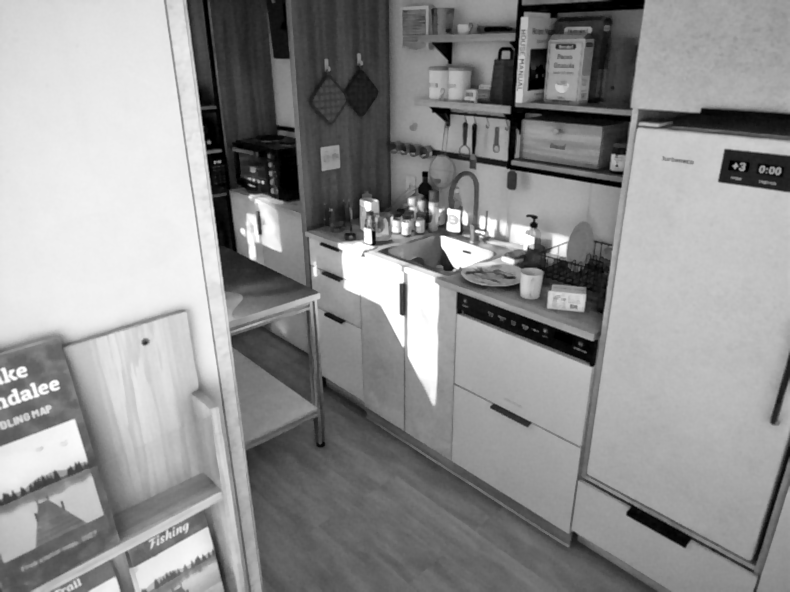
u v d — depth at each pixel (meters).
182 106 0.599
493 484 2.482
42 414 0.563
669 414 1.795
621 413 1.918
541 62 2.271
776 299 1.492
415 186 3.164
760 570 1.748
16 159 0.512
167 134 0.594
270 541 2.323
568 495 2.193
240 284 2.662
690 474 1.798
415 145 3.023
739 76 1.425
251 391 2.899
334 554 2.262
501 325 2.205
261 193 3.744
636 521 2.001
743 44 1.401
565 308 2.074
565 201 2.525
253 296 2.533
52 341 0.561
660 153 1.602
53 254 0.553
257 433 2.585
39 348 0.555
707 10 1.436
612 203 2.372
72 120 0.533
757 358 1.564
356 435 2.950
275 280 2.704
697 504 1.809
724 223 1.532
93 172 0.557
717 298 1.597
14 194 0.518
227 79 3.644
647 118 1.691
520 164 2.355
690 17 1.467
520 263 2.514
